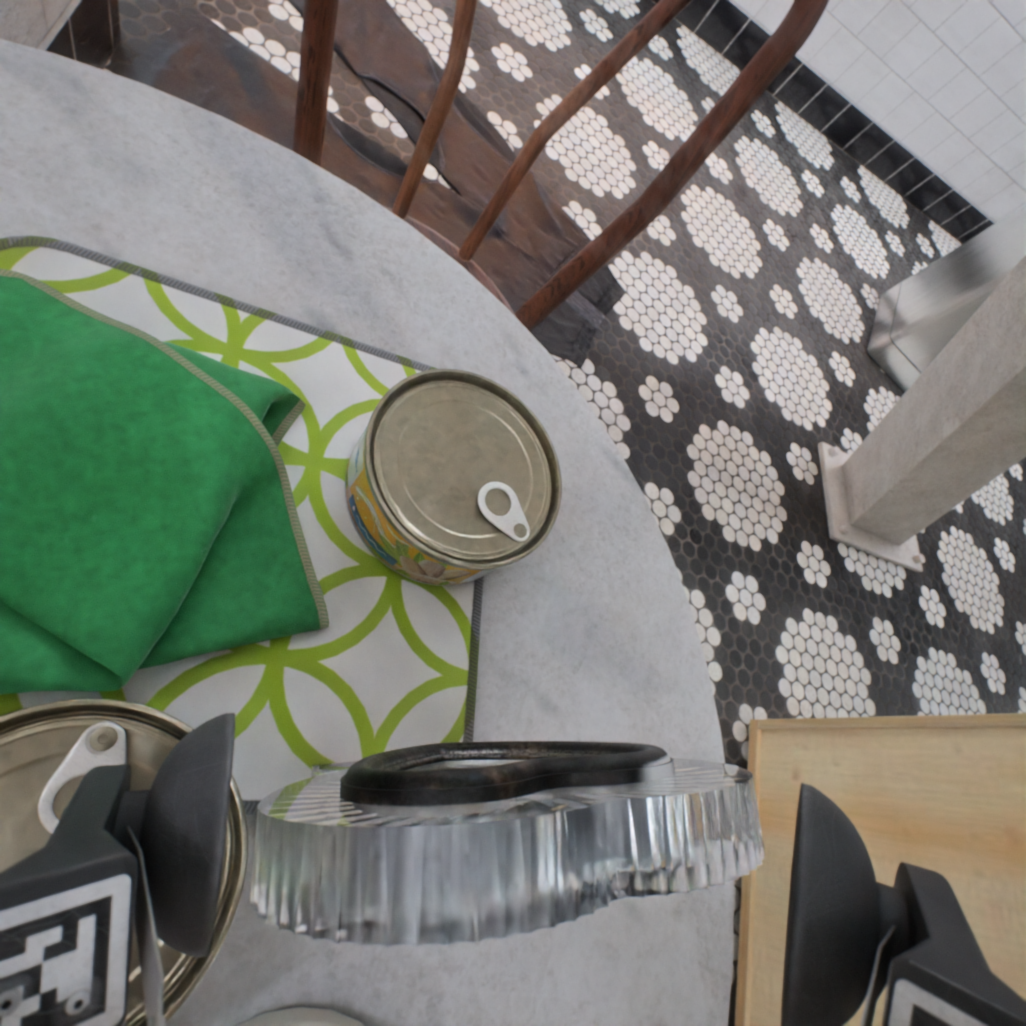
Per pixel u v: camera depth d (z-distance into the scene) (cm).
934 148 265.4
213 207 26.4
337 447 25.2
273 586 21.5
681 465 149.0
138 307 23.1
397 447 22.3
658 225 179.0
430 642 24.3
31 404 18.7
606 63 52.6
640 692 28.9
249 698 20.6
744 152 222.3
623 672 28.8
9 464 17.8
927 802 94.4
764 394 176.7
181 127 26.9
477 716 24.6
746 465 161.5
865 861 9.8
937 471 141.2
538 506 24.5
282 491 23.0
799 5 45.4
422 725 23.1
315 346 26.2
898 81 242.8
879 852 97.3
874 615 167.1
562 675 27.1
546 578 28.4
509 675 25.9
